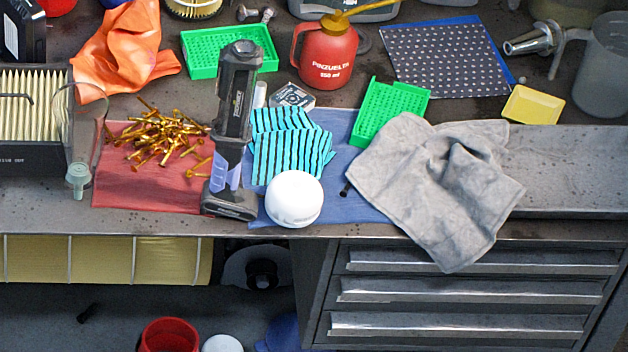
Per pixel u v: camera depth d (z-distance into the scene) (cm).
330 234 214.1
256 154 222.0
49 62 238.7
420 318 236.9
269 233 214.3
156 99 232.8
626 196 218.1
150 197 219.0
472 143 215.3
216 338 281.8
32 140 216.5
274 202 212.3
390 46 240.0
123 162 223.8
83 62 231.0
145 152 224.4
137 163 223.6
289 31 243.1
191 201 218.4
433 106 231.3
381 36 242.0
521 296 227.3
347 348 246.6
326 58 227.8
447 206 216.2
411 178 215.8
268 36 238.9
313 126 222.6
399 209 215.9
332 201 218.2
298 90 231.5
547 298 227.5
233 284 297.7
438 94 232.5
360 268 222.4
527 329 235.3
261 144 222.7
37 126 221.7
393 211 216.1
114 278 286.3
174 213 217.0
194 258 280.0
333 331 236.7
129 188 220.2
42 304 294.7
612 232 213.9
